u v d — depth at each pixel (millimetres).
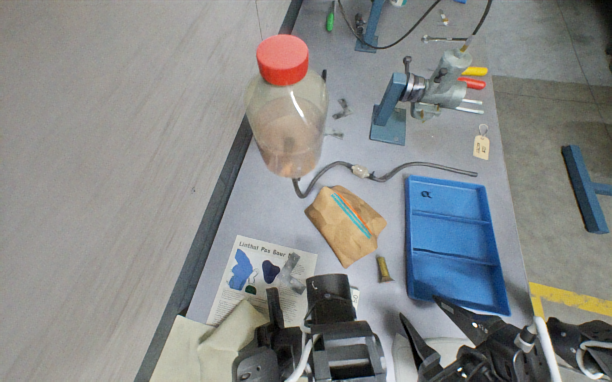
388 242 484
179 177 302
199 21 281
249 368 248
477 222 483
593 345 331
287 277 452
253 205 519
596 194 1489
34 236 161
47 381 193
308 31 775
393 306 435
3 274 151
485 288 445
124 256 238
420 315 429
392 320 425
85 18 166
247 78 453
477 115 624
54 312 185
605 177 1538
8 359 164
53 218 169
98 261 211
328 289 295
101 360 240
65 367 205
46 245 169
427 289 444
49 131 157
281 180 545
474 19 796
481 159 567
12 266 154
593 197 1415
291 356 290
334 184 540
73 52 162
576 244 1361
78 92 169
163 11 227
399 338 406
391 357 402
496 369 248
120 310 248
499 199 524
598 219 1359
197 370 392
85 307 209
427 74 690
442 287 445
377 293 444
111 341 246
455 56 410
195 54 285
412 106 528
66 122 165
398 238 488
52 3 148
